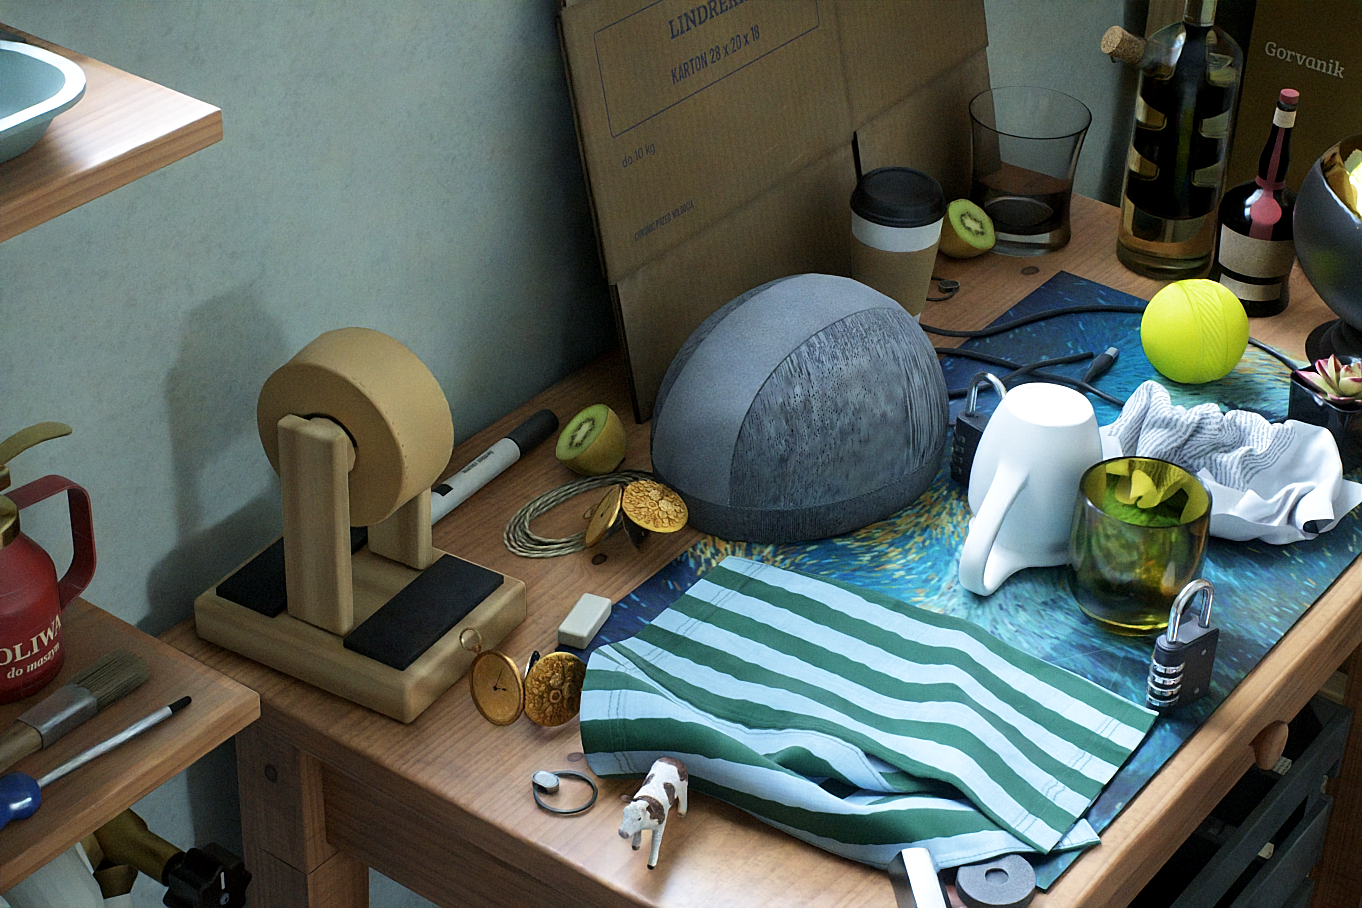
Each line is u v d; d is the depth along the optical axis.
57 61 1.120
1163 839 1.537
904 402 1.575
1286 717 1.667
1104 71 2.345
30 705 1.315
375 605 1.465
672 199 1.680
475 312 1.668
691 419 1.559
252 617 1.451
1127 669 1.486
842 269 1.848
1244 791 1.992
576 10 1.580
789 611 1.516
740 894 1.319
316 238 1.509
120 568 1.470
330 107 1.478
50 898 1.338
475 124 1.597
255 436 1.528
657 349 1.690
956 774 1.366
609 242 1.636
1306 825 1.924
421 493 1.465
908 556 1.574
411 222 1.578
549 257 1.715
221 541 1.536
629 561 1.563
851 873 1.336
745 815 1.371
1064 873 1.342
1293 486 1.610
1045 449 1.513
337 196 1.511
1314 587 1.563
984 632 1.502
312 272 1.517
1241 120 2.408
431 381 1.399
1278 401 1.745
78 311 1.369
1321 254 1.710
